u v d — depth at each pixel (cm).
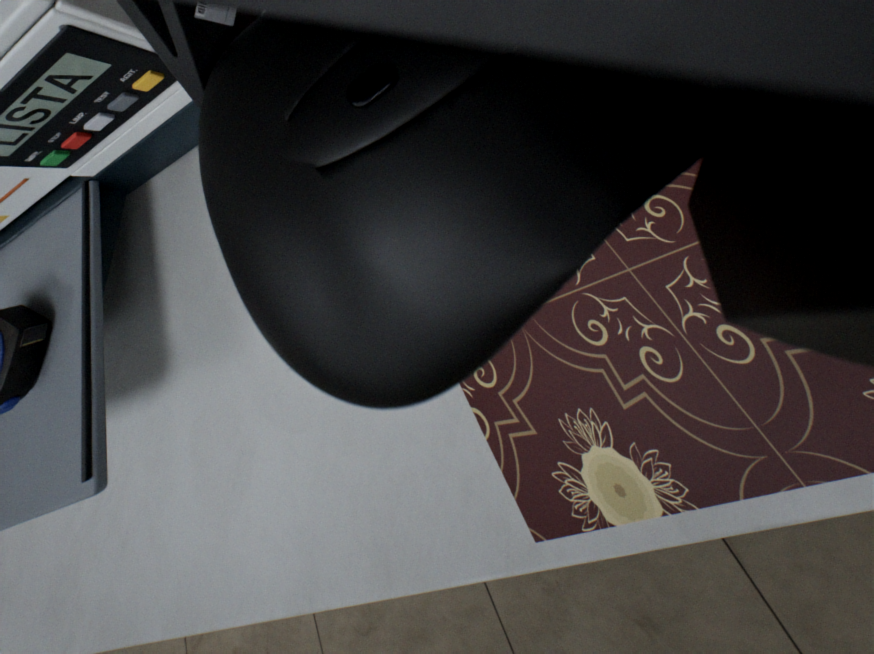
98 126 33.5
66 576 36.3
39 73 26.5
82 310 34.5
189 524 31.9
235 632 92.0
